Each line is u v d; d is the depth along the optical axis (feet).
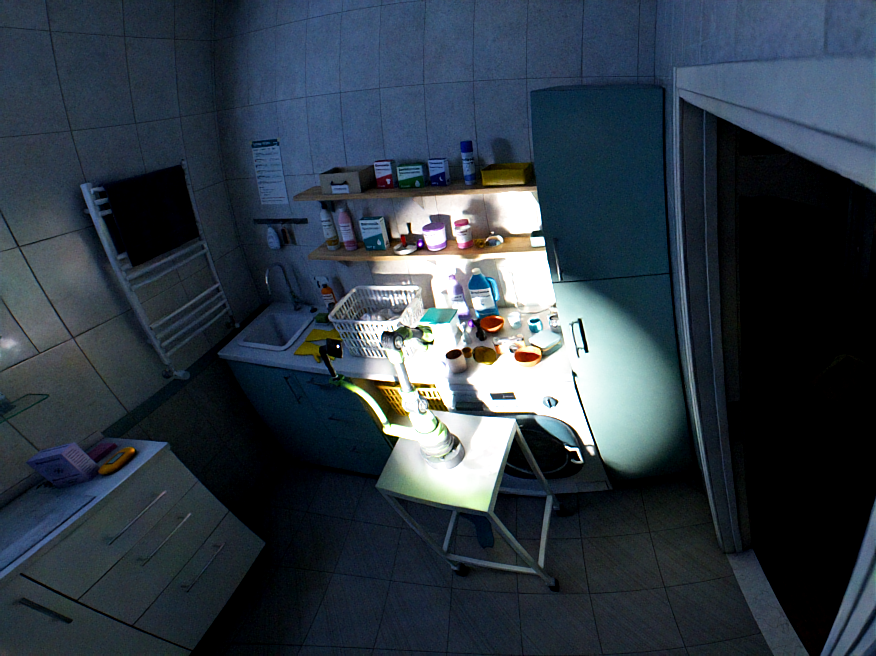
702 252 3.400
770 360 8.935
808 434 7.269
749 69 1.274
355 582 1.632
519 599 2.758
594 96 4.250
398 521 3.045
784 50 1.159
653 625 3.016
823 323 11.353
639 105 4.467
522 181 5.228
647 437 5.406
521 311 5.846
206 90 2.399
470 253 5.044
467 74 5.052
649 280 4.941
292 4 3.267
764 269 8.222
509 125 5.480
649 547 4.403
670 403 5.430
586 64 5.758
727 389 3.803
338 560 1.760
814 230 8.530
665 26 4.474
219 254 2.628
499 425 3.968
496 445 3.632
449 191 4.746
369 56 4.259
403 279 5.089
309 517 2.045
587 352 4.797
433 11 4.598
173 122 1.764
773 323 8.559
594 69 5.822
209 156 2.556
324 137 4.092
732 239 3.479
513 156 5.595
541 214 4.270
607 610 3.083
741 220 8.387
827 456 6.712
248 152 3.239
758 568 4.283
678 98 3.087
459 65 4.969
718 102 1.787
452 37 4.827
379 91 4.462
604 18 5.704
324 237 4.029
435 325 4.742
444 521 3.539
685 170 3.199
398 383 4.521
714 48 2.018
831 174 12.513
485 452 3.464
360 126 4.399
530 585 3.078
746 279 8.589
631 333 4.987
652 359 5.177
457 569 2.674
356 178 4.088
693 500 5.485
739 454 4.072
